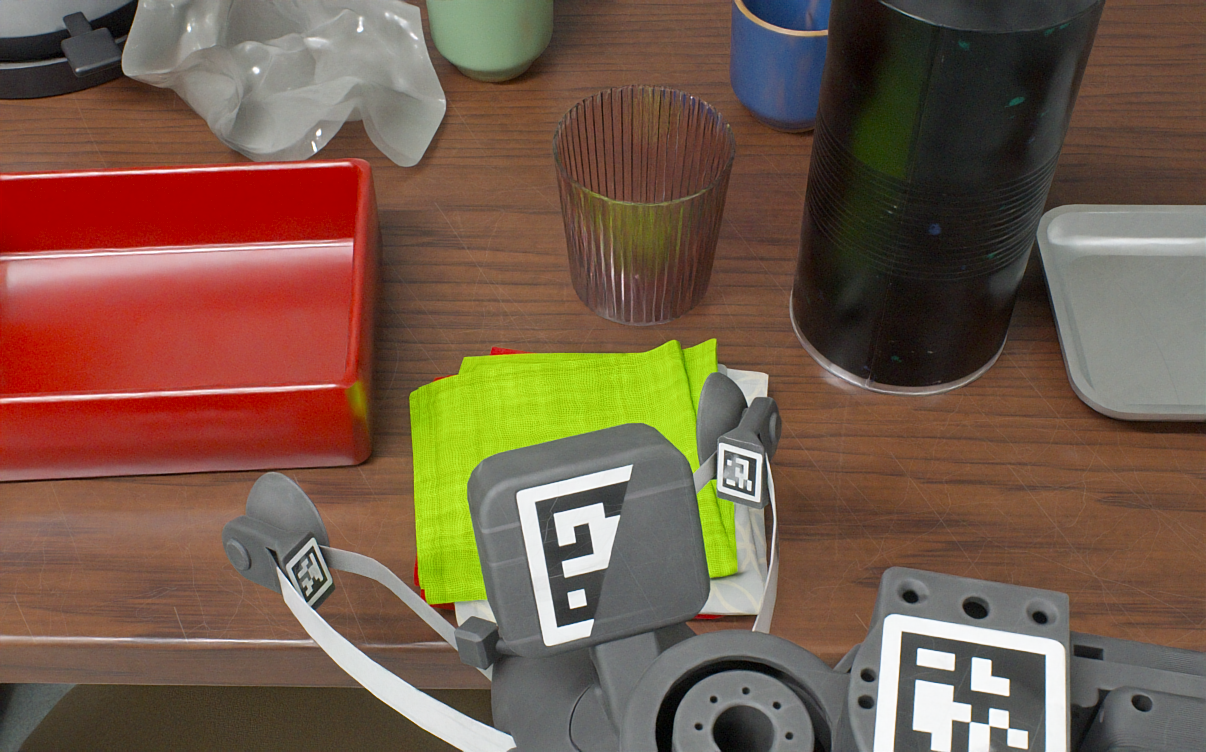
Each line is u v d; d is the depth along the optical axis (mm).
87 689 907
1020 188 595
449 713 418
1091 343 698
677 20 862
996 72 544
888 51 554
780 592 615
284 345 696
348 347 630
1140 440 663
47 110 816
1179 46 842
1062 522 636
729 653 282
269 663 611
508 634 366
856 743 246
